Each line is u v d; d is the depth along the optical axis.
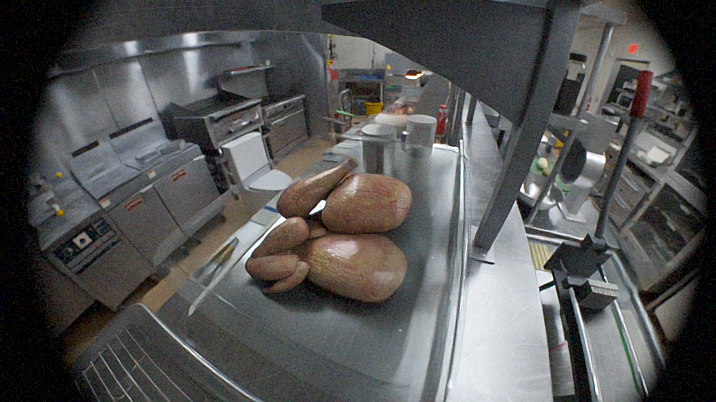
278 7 0.173
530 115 0.178
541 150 1.492
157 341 0.176
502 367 0.173
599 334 0.358
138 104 1.826
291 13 0.191
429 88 1.803
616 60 2.369
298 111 3.189
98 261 1.019
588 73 3.189
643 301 1.205
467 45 0.173
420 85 2.948
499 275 0.261
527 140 0.193
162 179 1.433
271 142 2.910
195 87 2.428
